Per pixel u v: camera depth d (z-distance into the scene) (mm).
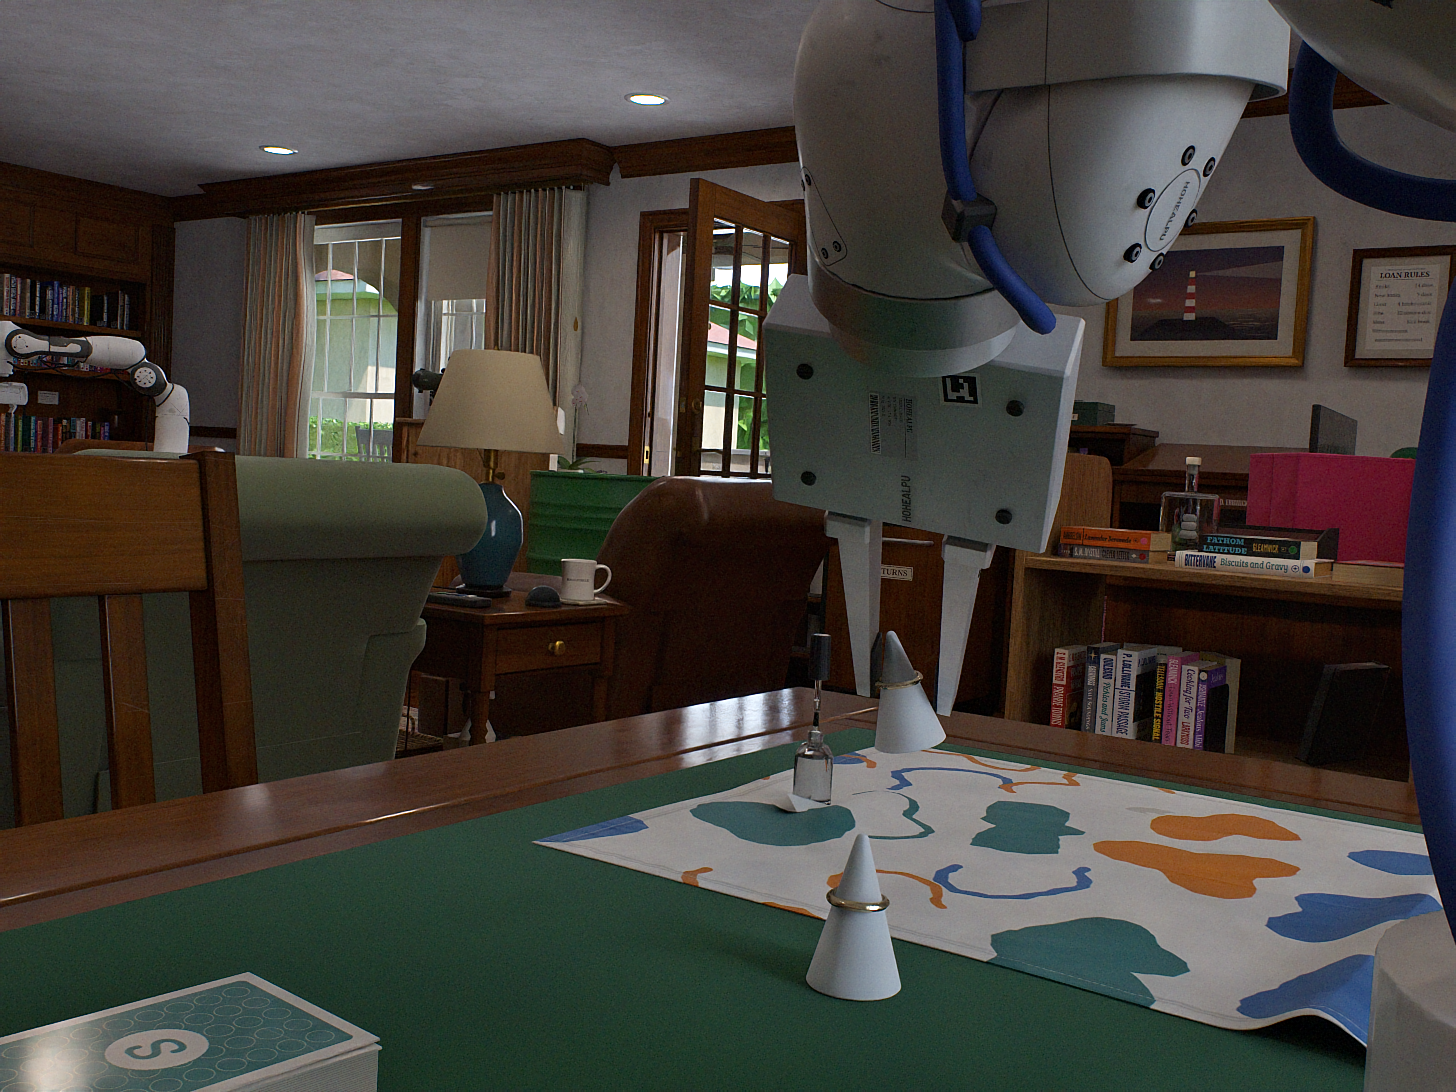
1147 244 377
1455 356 212
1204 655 2646
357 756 2775
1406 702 189
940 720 996
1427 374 4666
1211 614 2888
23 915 491
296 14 4818
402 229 7506
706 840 637
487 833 632
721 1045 413
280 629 2542
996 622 5394
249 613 2465
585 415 6807
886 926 464
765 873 590
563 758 799
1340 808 780
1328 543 2967
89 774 2327
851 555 561
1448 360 212
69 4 4846
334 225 7897
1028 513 502
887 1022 438
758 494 3515
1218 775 854
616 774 765
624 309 6656
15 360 8045
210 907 511
